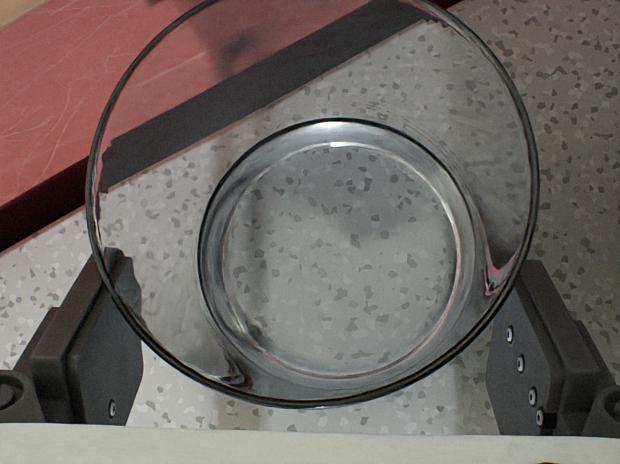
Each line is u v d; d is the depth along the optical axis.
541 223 0.222
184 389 0.221
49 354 0.110
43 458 0.073
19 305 0.233
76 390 0.113
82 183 0.262
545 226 0.221
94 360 0.120
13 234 0.270
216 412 0.219
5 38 0.173
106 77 0.211
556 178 0.224
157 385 0.223
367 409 0.214
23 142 0.218
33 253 0.237
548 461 0.074
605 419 0.102
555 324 0.121
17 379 0.109
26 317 0.232
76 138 0.232
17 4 0.153
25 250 0.237
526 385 0.124
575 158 0.225
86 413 0.116
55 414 0.109
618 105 0.228
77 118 0.222
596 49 0.233
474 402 0.212
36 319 0.232
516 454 0.075
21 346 0.230
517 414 0.129
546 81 0.232
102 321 0.125
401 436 0.078
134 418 0.221
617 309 0.213
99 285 0.130
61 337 0.115
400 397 0.214
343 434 0.078
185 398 0.221
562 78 0.232
